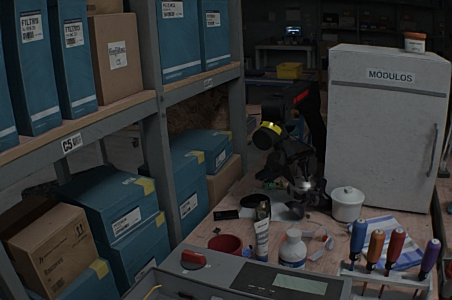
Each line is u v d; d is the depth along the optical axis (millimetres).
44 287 572
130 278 813
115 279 838
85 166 3536
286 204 998
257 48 6600
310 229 968
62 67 560
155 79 798
